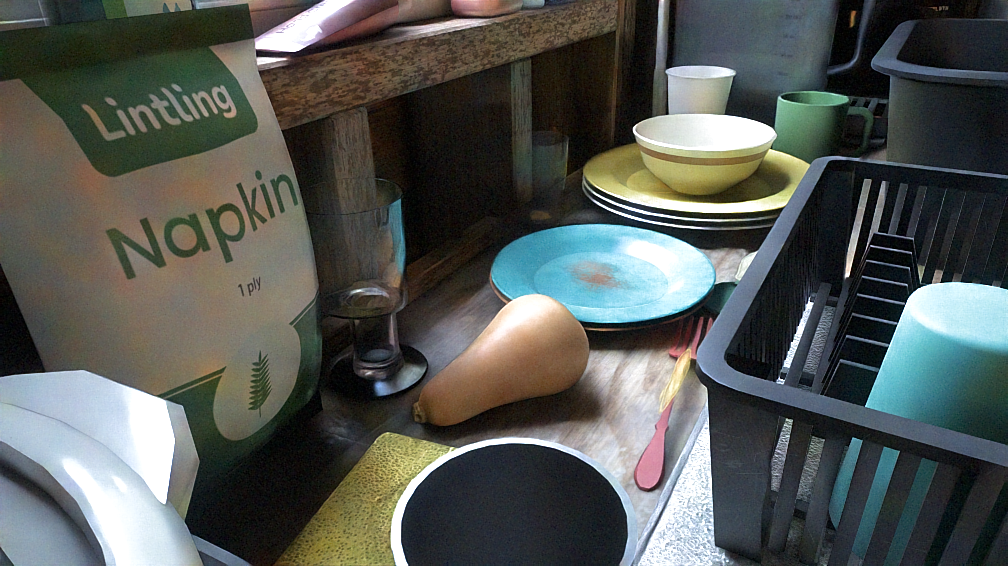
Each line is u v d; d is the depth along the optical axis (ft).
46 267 0.822
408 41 1.800
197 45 1.008
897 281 1.486
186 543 0.444
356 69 1.655
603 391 1.485
